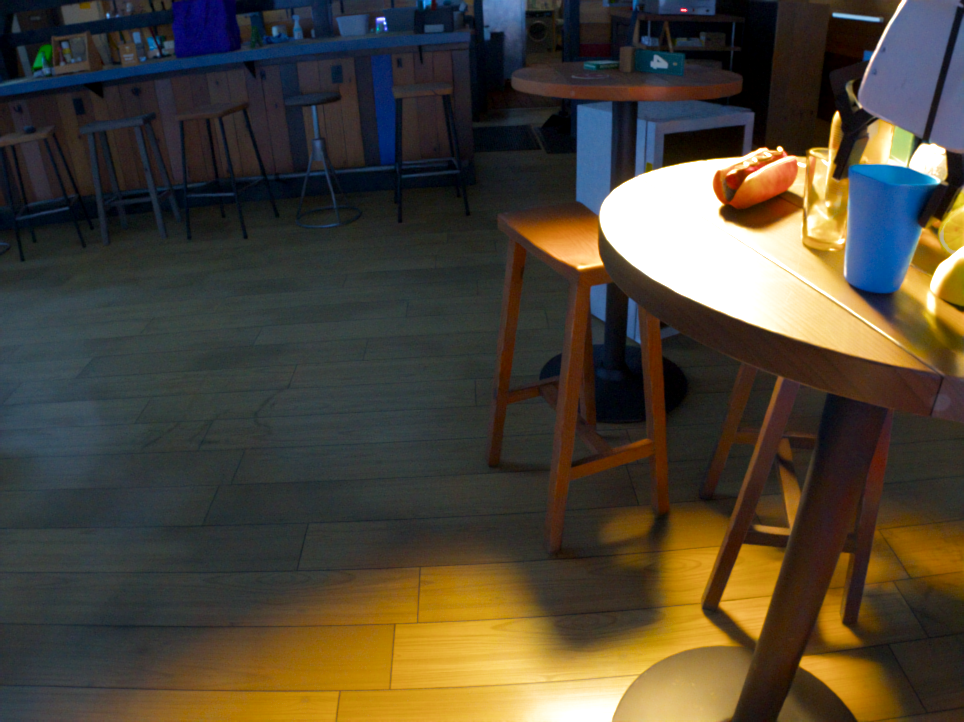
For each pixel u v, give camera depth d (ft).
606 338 7.623
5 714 4.349
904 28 1.449
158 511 6.269
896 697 4.276
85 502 6.391
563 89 5.513
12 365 9.004
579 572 5.495
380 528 6.024
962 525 5.629
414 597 5.332
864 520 4.403
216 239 13.149
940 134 1.490
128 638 4.968
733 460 6.630
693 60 19.067
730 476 6.425
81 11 26.055
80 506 6.339
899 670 4.456
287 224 13.658
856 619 4.801
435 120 14.664
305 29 22.148
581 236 5.146
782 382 4.098
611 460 5.508
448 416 7.496
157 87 13.886
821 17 16.086
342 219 13.710
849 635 4.759
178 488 6.563
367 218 13.670
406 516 6.150
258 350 8.999
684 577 5.382
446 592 5.368
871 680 4.412
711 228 2.282
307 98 12.449
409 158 15.078
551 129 20.466
